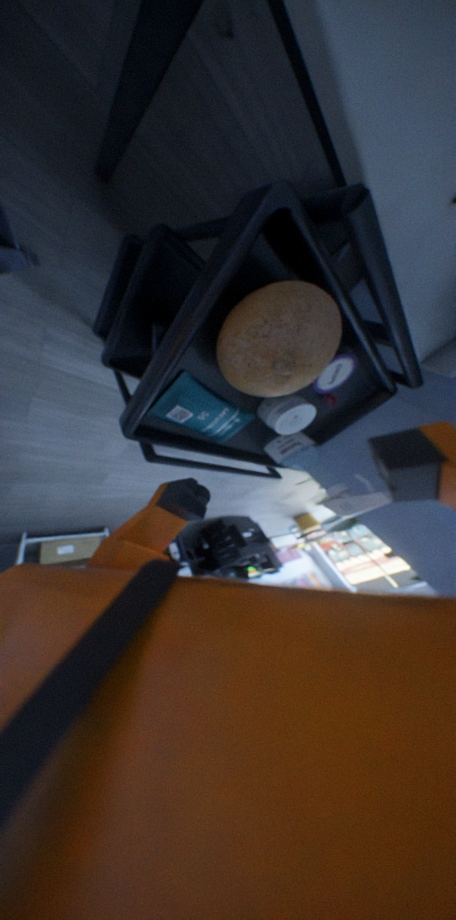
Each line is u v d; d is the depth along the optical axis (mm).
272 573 2872
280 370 184
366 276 172
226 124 503
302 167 593
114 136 330
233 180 575
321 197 142
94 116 447
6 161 458
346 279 879
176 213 591
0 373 774
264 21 422
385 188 176
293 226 151
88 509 1751
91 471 1373
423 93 143
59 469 1269
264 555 2888
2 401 855
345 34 118
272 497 3051
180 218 601
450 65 137
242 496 2631
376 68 130
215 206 603
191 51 424
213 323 217
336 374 302
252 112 500
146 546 79
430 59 133
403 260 229
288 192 135
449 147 168
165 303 414
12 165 463
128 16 384
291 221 149
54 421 1000
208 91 463
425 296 275
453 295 287
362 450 788
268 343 176
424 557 626
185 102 465
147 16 169
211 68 444
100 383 919
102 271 640
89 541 1955
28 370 794
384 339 414
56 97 421
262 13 416
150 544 80
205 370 259
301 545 6564
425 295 274
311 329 171
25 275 599
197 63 435
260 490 2654
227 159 544
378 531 714
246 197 149
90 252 601
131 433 262
